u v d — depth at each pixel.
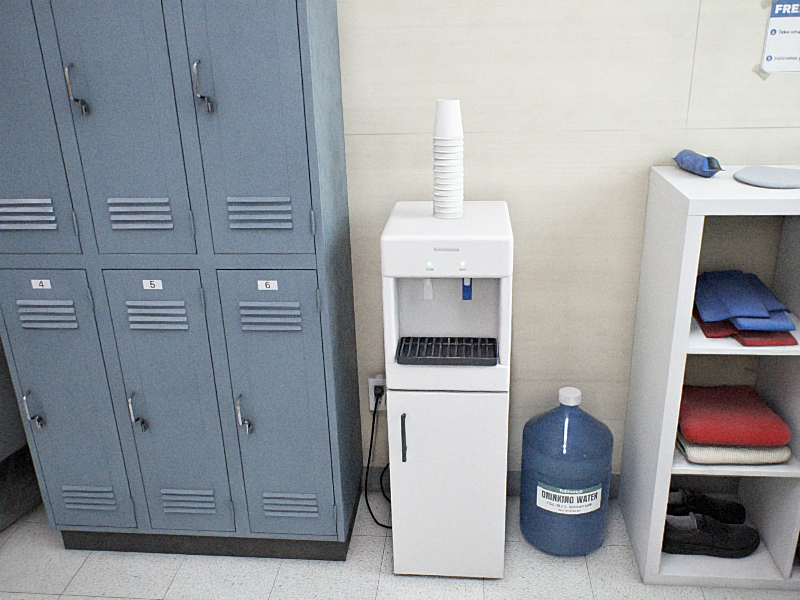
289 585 2.085
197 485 2.080
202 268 1.826
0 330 1.950
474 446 1.911
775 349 1.753
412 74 1.969
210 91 1.659
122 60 1.652
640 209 2.046
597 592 2.024
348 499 2.157
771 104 1.911
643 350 2.062
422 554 2.060
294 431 1.980
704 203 1.637
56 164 1.760
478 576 2.070
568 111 1.966
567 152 2.007
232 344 1.898
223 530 2.132
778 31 1.844
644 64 1.904
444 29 1.919
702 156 1.841
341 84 1.997
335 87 1.909
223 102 1.666
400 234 1.728
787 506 1.976
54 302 1.898
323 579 2.104
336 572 2.129
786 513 1.982
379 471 2.456
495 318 1.899
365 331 2.270
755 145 1.953
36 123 1.727
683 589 2.025
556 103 1.961
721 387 2.146
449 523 2.011
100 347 1.940
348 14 1.928
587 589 2.036
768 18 1.835
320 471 2.021
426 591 2.047
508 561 2.149
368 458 2.286
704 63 1.889
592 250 2.103
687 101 1.928
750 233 2.041
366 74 1.981
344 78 1.990
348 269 2.130
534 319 2.200
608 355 2.221
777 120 1.924
